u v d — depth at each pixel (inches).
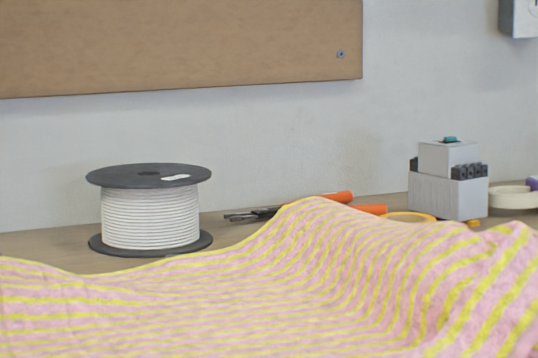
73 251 41.89
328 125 50.39
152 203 41.01
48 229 45.48
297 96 49.52
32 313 32.45
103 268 39.47
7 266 35.77
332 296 34.84
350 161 51.17
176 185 40.59
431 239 31.64
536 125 55.08
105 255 41.26
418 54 51.66
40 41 43.80
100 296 34.01
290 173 50.03
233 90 48.23
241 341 31.13
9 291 32.76
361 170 51.48
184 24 46.08
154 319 33.17
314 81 48.98
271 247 38.89
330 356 29.86
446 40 52.14
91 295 33.88
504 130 54.35
